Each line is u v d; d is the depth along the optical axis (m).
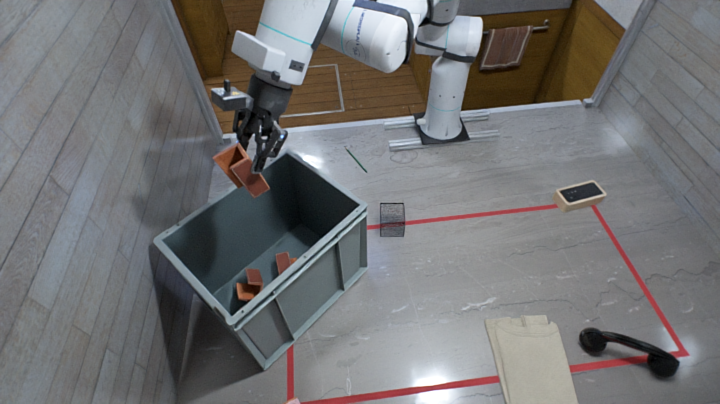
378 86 2.970
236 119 0.754
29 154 0.582
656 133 1.364
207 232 0.980
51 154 0.627
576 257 1.195
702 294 1.114
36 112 0.605
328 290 1.071
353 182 1.401
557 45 2.081
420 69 2.707
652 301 1.103
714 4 1.116
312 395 0.964
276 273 1.162
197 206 1.252
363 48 0.673
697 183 1.231
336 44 0.705
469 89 2.244
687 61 1.218
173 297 1.007
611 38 1.691
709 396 0.949
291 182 1.133
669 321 1.066
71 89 0.695
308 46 0.657
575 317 1.077
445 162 1.456
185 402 0.959
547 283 1.143
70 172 0.667
